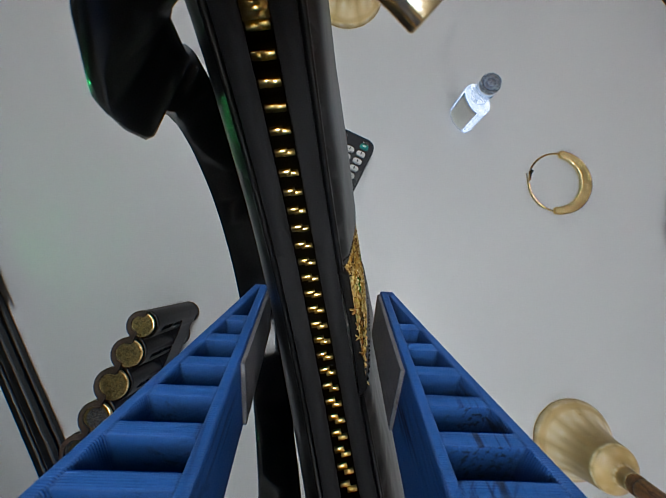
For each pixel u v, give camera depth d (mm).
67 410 331
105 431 52
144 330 258
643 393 337
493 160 363
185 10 380
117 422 54
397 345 81
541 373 338
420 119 367
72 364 336
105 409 252
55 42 375
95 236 351
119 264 348
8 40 374
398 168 361
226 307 343
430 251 351
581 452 291
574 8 384
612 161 364
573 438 303
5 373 318
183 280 346
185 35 377
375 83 372
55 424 325
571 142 366
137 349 257
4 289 344
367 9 369
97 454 51
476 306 345
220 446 59
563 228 355
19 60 372
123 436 53
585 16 382
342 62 374
